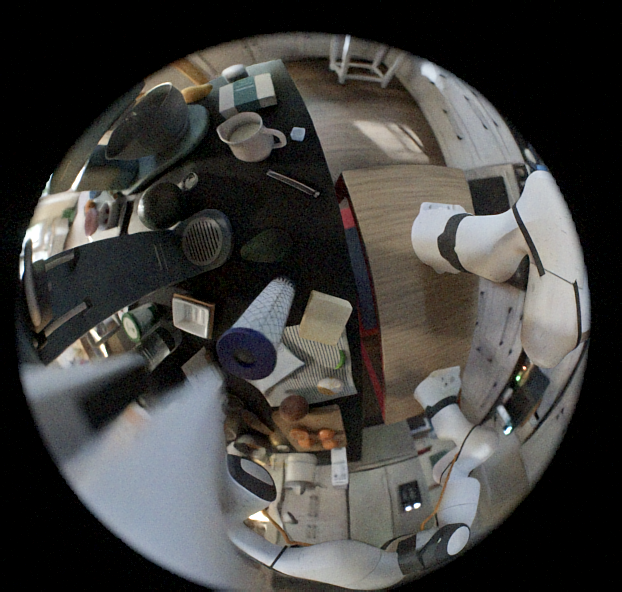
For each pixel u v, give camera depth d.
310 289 0.393
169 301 0.423
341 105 0.632
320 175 0.284
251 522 1.157
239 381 0.535
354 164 0.904
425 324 0.432
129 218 0.307
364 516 0.922
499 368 0.701
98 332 1.671
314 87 0.527
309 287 0.391
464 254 0.199
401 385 0.537
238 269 0.380
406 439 1.650
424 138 0.669
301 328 0.383
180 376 0.510
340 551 0.081
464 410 1.647
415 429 2.263
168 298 0.419
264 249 0.297
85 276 0.110
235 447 0.660
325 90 0.543
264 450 0.713
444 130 0.447
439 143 0.640
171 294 0.414
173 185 0.229
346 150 0.854
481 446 0.195
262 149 0.219
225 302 0.417
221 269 0.381
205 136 0.220
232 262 0.373
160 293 0.414
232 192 0.303
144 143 0.115
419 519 0.619
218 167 0.273
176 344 0.442
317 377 0.504
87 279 0.115
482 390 0.878
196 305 0.371
